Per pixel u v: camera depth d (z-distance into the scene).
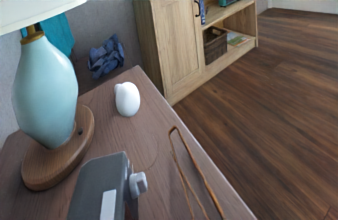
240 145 0.829
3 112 0.425
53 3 0.208
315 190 0.626
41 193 0.254
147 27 1.138
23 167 0.280
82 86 0.810
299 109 0.915
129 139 0.298
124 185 0.183
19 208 0.243
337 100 0.907
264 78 1.174
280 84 1.095
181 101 1.179
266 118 0.917
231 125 0.932
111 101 0.402
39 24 0.664
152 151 0.268
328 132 0.783
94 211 0.165
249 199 0.649
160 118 0.322
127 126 0.325
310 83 1.044
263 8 2.203
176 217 0.193
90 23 1.224
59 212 0.226
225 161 0.784
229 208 0.188
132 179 0.196
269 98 1.023
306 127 0.826
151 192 0.220
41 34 0.286
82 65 1.023
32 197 0.252
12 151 0.341
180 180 0.224
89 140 0.308
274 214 0.599
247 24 1.570
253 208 0.625
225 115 0.996
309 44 1.377
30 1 0.188
